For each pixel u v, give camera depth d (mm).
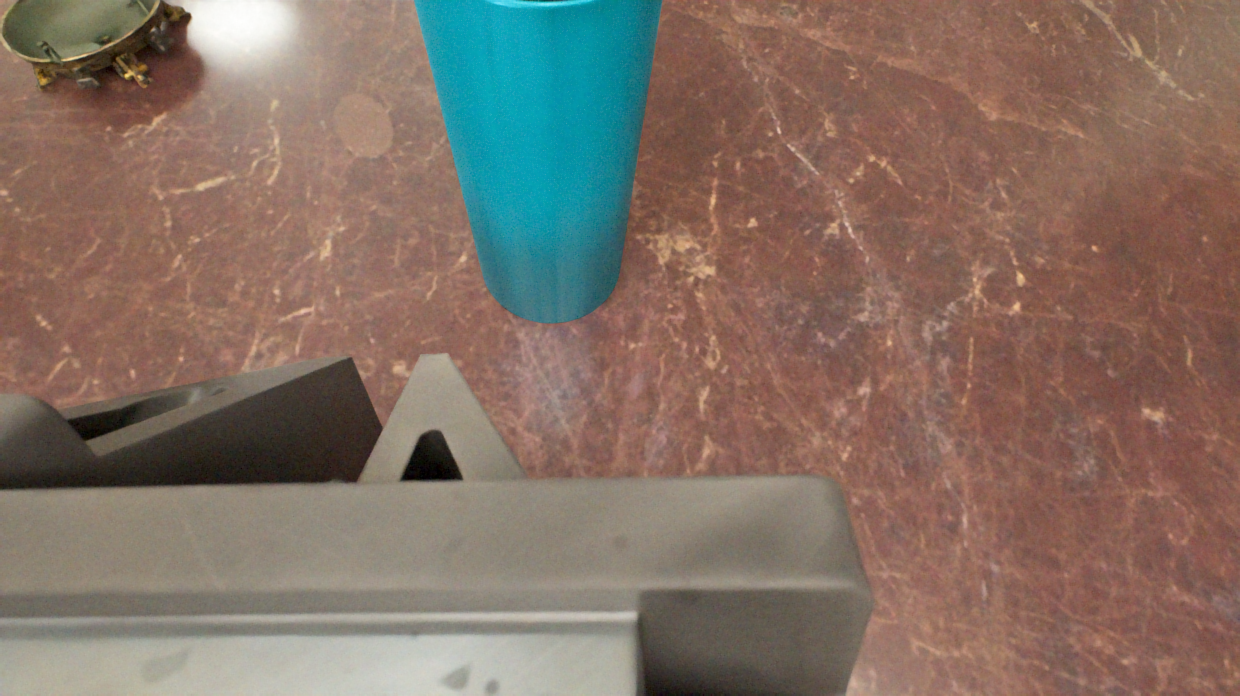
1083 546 310
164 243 327
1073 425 333
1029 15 446
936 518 309
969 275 362
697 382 324
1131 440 333
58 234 323
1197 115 424
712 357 330
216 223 333
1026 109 413
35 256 318
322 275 328
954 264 364
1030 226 379
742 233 360
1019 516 313
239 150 351
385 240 338
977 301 356
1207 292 372
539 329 327
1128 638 296
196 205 336
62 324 307
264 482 73
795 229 364
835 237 364
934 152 394
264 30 383
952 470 319
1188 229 388
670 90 394
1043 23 445
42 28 353
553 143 202
